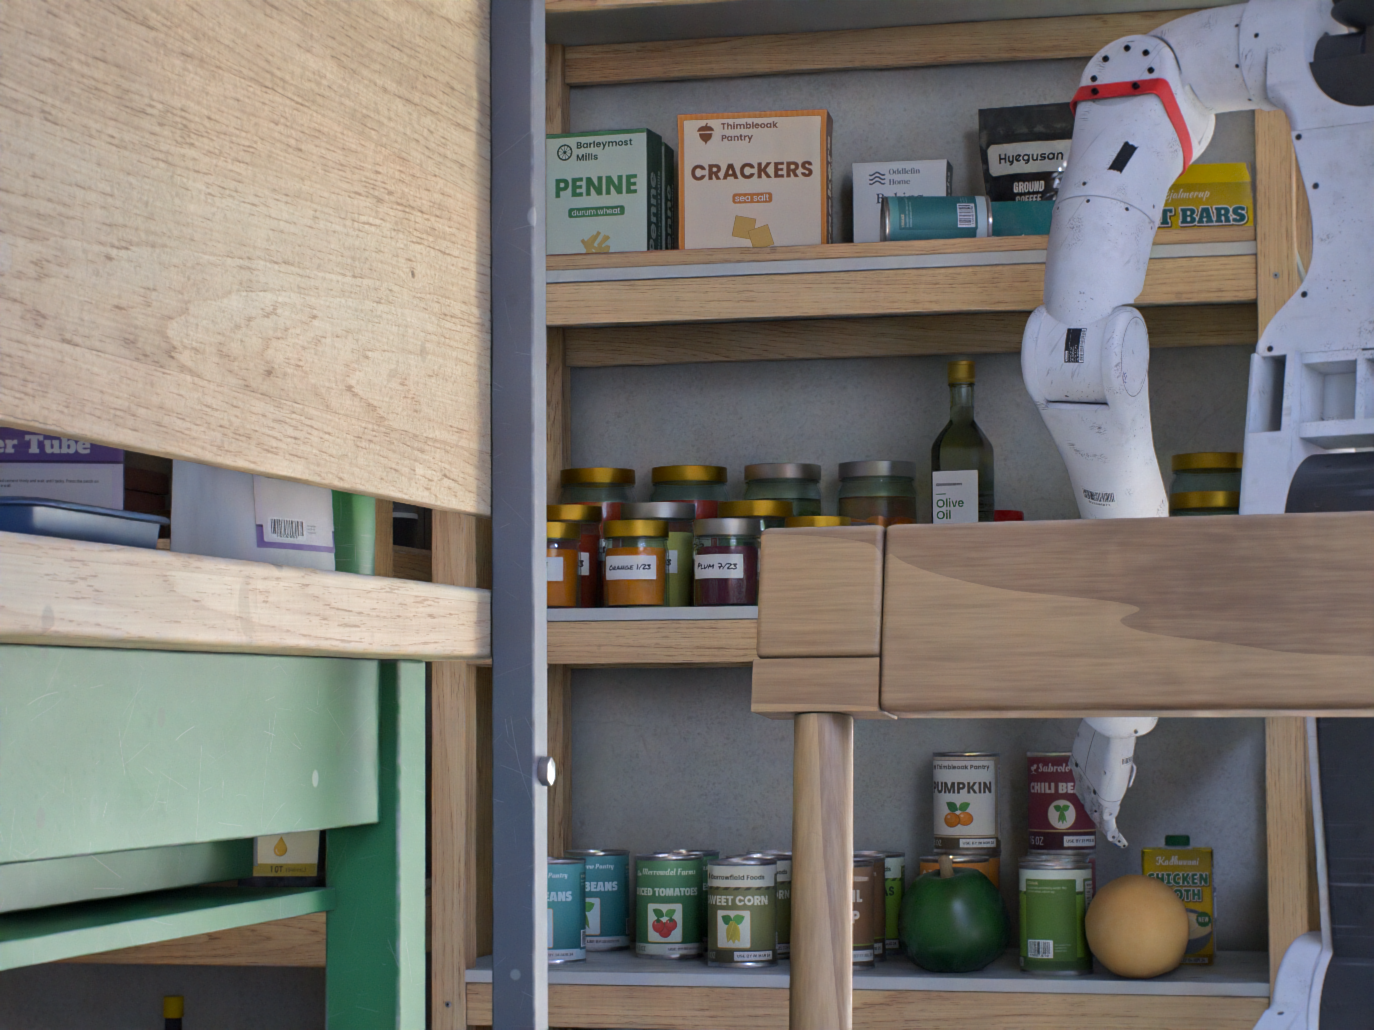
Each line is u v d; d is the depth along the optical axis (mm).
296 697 1556
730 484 3640
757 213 3420
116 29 1222
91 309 1194
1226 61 2740
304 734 1566
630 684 3655
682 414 3660
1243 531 1315
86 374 1188
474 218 1667
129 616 1224
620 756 3653
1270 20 2716
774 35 3610
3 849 1240
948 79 3605
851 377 3612
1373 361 2617
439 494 1600
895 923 3407
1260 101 2747
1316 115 2673
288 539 1524
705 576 3252
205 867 1610
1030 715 1352
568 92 3687
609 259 3248
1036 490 3550
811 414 3621
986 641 1349
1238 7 2756
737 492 3637
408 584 1552
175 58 1278
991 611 1351
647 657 3211
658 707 3645
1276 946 3032
